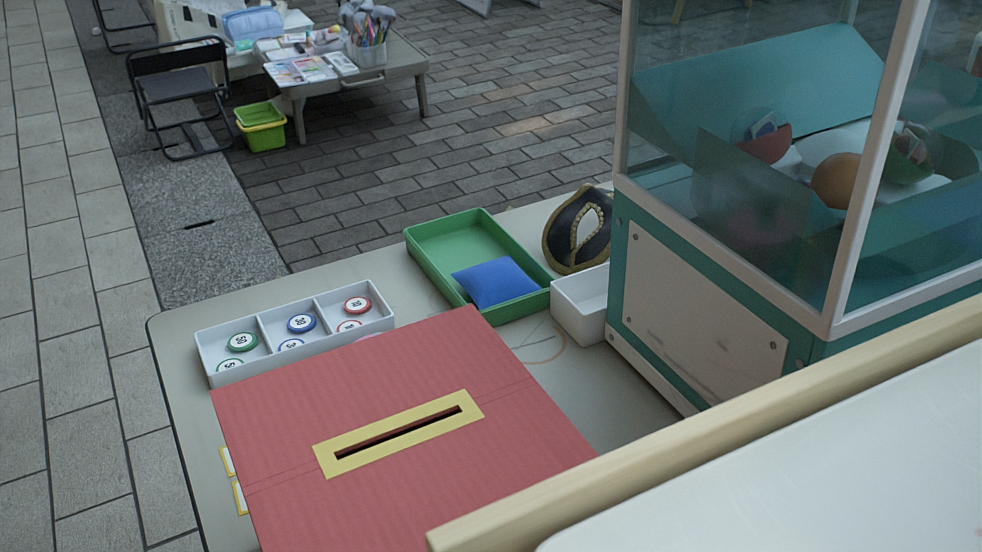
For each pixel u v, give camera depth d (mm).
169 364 866
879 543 368
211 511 705
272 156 2828
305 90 2761
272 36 3283
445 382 586
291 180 2680
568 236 978
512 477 513
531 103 3128
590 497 366
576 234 977
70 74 3524
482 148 2827
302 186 2644
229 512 704
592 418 780
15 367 1955
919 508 383
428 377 591
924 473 400
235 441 546
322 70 2841
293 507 500
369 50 2876
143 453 1714
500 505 352
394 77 2872
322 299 926
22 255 2358
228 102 3229
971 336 461
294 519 492
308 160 2796
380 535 481
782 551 366
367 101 3195
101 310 2129
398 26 3922
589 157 2745
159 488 1635
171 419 800
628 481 374
